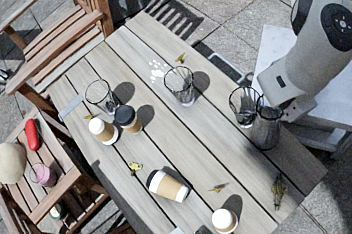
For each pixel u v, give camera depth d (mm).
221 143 796
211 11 1728
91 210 1275
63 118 973
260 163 745
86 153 890
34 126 1089
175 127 850
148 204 775
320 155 1209
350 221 1040
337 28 291
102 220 1345
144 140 858
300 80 400
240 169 752
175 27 1739
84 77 1026
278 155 740
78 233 1343
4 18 2524
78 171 985
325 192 1134
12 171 1000
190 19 1739
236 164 761
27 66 1012
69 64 1269
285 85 424
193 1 1807
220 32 1638
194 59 934
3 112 1862
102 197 1276
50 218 1284
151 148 842
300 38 356
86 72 1034
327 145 1088
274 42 1045
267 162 741
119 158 854
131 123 790
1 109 1884
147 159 831
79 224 1274
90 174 1465
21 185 1027
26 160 1068
